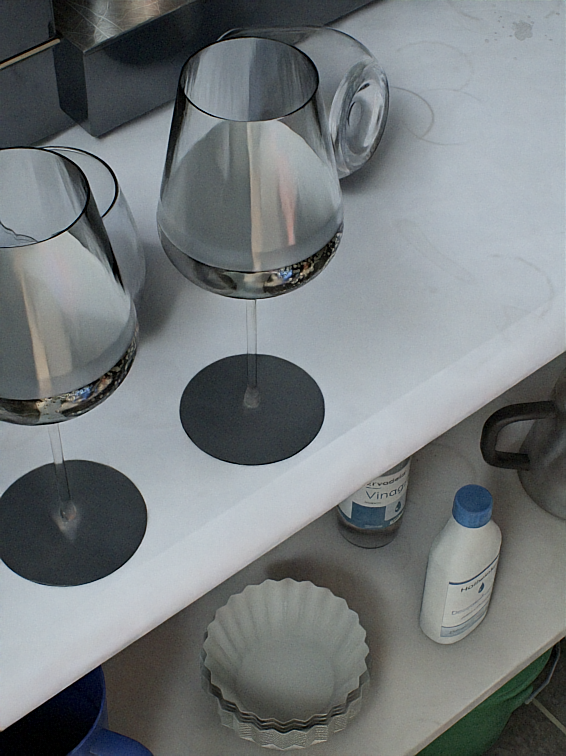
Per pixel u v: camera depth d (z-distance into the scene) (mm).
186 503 770
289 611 1322
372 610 1401
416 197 926
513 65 1014
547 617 1397
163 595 743
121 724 1321
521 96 992
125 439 797
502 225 910
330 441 798
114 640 733
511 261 889
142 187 929
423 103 986
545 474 1452
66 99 937
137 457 789
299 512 781
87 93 920
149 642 1376
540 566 1435
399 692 1344
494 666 1363
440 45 1028
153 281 875
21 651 712
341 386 823
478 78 1004
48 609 727
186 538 756
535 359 858
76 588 735
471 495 1258
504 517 1473
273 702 1293
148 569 744
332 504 798
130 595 736
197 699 1338
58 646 718
